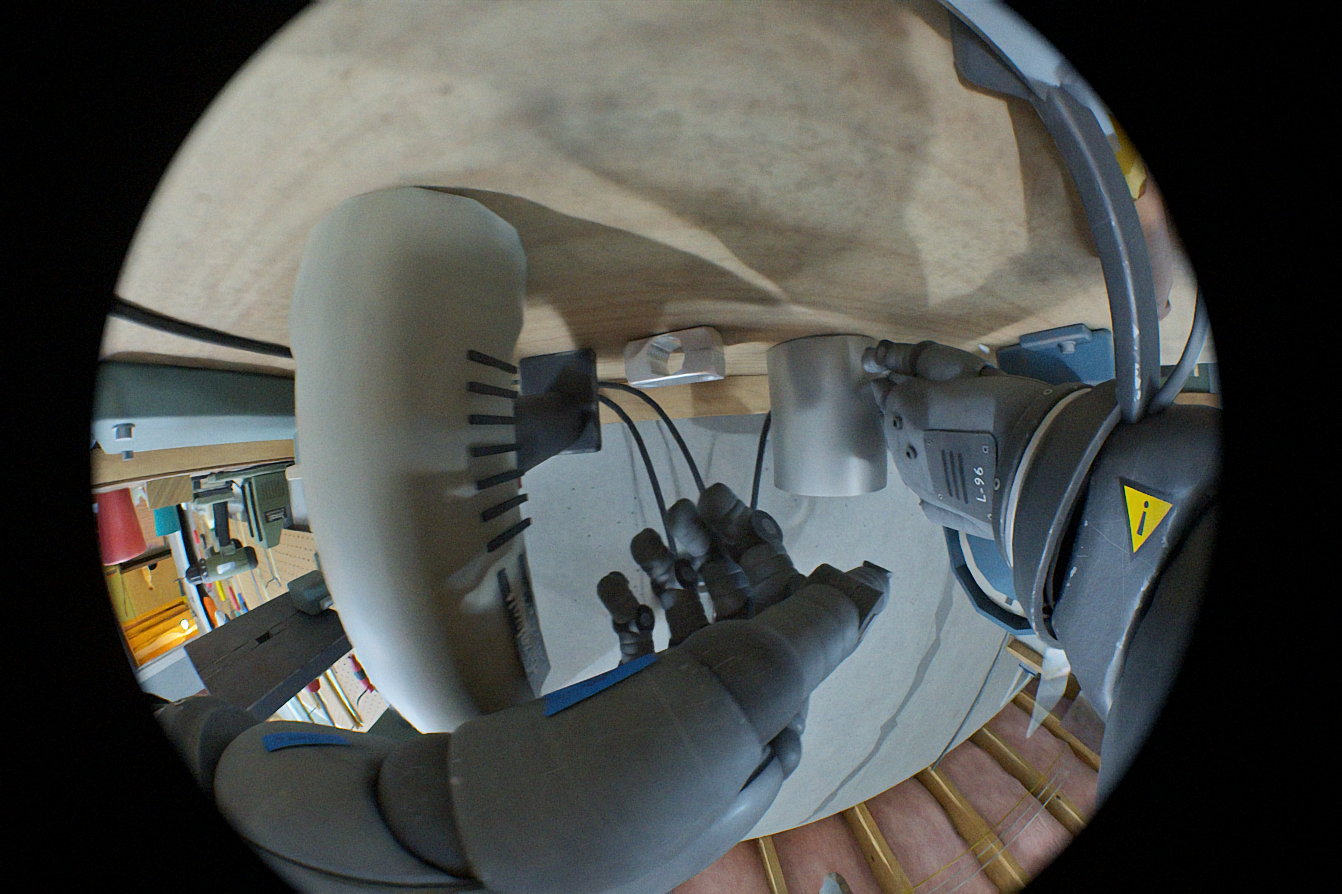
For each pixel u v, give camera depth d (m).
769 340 0.220
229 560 0.222
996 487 0.052
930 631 0.453
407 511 0.052
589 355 0.212
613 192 0.062
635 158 0.051
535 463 0.147
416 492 0.054
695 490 0.410
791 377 0.220
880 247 0.080
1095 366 0.066
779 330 0.194
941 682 0.475
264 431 0.127
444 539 0.058
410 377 0.052
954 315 0.126
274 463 0.258
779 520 0.417
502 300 0.069
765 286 0.125
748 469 0.410
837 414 0.200
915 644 0.453
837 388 0.198
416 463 0.054
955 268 0.078
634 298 0.135
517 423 0.085
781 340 0.219
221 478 0.154
